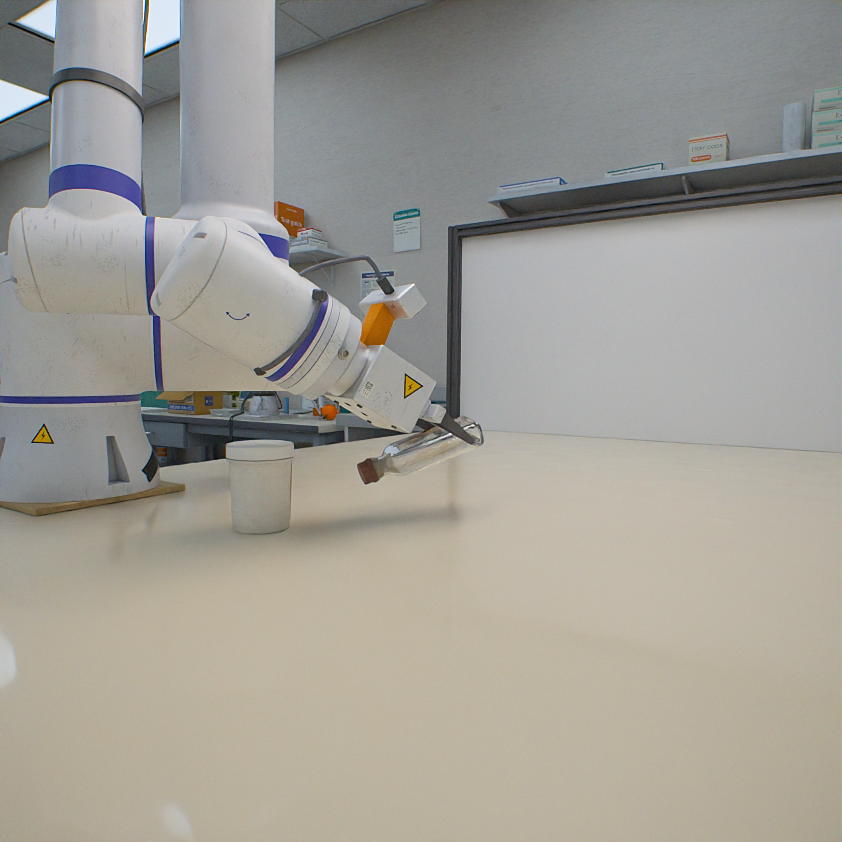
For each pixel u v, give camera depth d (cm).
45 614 39.6
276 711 28.7
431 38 281.5
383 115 297.8
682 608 41.8
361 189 307.3
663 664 33.6
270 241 78.2
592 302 154.5
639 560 52.7
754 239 134.2
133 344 73.1
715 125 222.8
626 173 227.5
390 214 299.2
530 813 22.0
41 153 461.1
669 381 145.7
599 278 153.2
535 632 37.8
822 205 126.9
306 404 316.2
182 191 78.0
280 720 27.9
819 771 24.2
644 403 149.2
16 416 70.7
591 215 150.2
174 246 60.6
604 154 244.4
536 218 157.9
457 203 279.9
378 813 22.0
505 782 23.7
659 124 232.9
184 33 74.8
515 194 240.3
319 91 317.4
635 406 150.4
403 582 46.8
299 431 241.8
